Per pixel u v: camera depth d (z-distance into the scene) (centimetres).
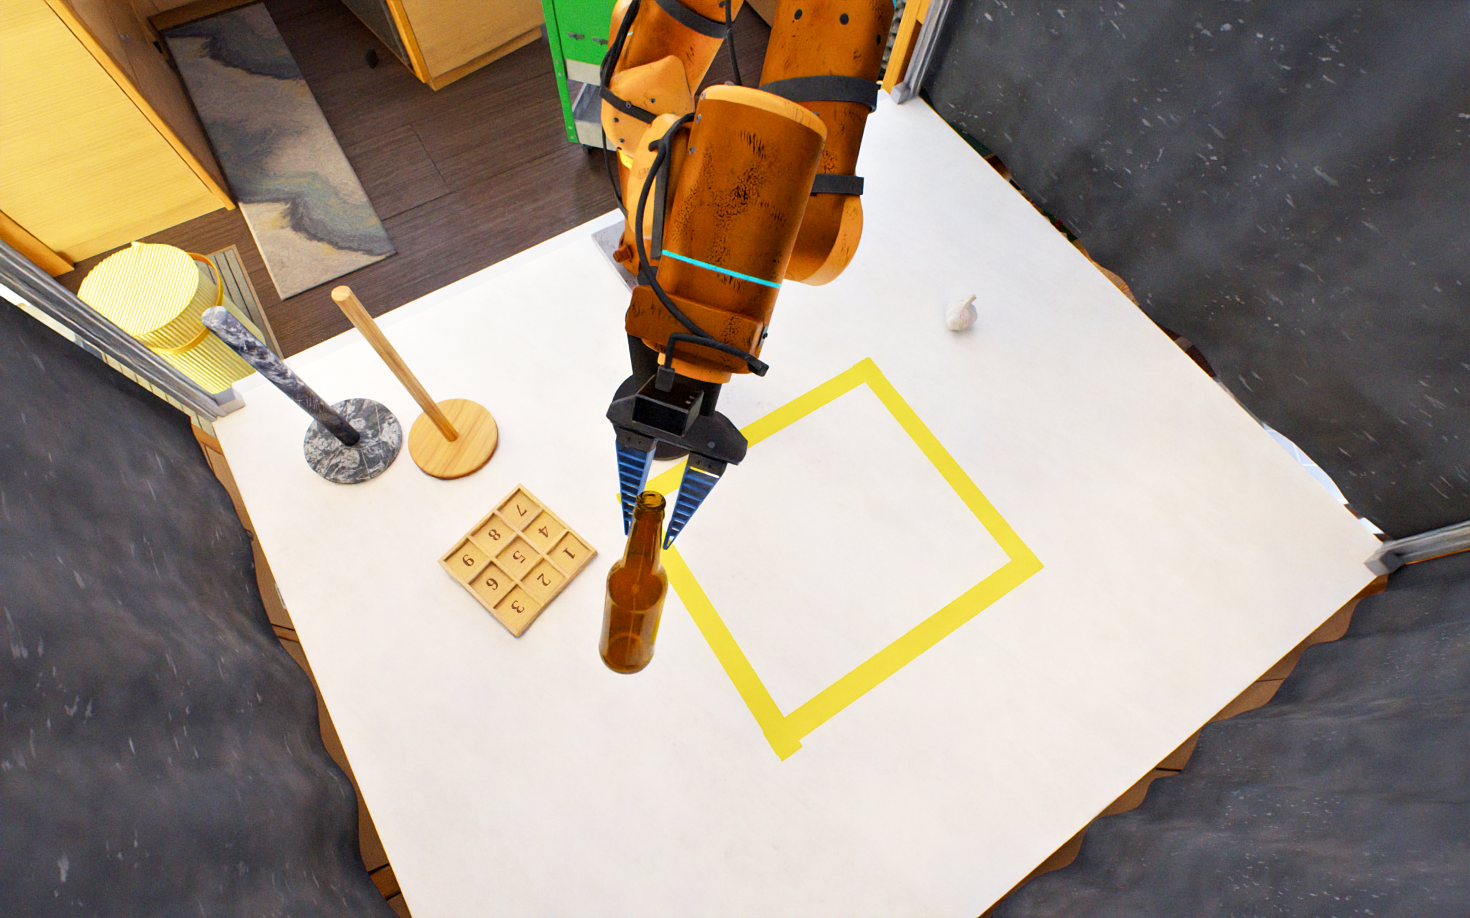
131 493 78.1
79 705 55.2
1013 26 116.5
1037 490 107.1
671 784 89.1
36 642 53.5
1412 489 99.0
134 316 172.8
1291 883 58.6
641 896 84.1
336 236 225.0
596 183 238.3
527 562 99.2
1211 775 85.8
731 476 106.4
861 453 108.7
